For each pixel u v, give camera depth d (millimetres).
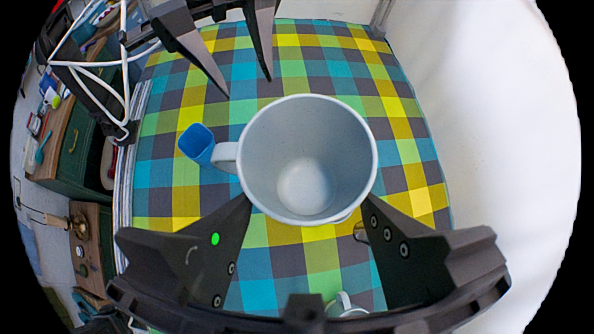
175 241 54
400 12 523
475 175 358
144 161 406
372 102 527
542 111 137
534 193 172
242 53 548
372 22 645
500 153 276
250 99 490
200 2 112
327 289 356
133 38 101
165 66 513
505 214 254
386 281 80
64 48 105
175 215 376
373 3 572
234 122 464
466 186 389
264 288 346
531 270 121
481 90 306
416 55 512
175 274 51
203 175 414
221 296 79
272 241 383
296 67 543
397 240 74
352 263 380
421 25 445
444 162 467
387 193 441
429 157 489
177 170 410
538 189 160
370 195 109
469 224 369
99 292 518
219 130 454
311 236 394
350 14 630
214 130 452
